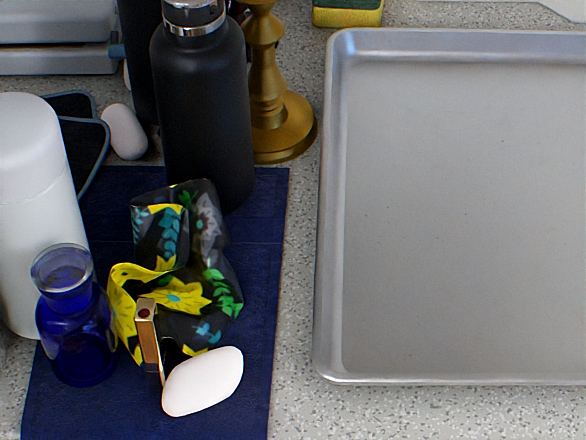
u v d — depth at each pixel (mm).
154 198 1046
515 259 1118
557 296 1098
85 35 1173
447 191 1159
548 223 1146
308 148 1178
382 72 1246
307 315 1066
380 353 1048
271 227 1113
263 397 1009
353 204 1141
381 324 1066
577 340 1072
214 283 1052
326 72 1205
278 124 1167
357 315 1069
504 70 1261
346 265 1099
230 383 997
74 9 1159
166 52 985
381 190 1153
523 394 1037
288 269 1093
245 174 1095
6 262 952
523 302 1091
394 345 1054
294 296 1076
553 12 1322
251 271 1083
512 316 1081
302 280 1087
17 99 910
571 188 1173
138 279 1037
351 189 1151
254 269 1085
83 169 1129
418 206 1146
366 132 1195
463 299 1088
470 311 1081
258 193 1136
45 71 1201
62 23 1160
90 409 987
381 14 1290
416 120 1210
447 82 1244
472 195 1158
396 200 1148
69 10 1158
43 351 1017
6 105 903
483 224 1139
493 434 1013
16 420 981
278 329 1055
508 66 1265
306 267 1096
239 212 1121
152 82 1094
